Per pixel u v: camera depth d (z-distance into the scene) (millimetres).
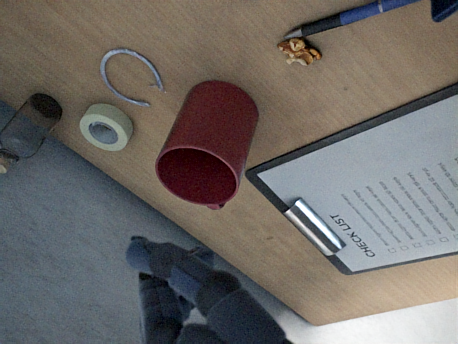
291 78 472
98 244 618
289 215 595
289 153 540
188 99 488
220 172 512
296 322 810
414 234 587
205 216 667
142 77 514
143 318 231
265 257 705
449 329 1145
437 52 421
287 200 596
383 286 687
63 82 546
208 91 481
